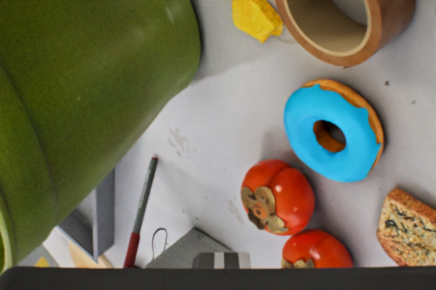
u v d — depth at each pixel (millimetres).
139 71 738
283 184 791
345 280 162
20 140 634
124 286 159
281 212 795
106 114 709
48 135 658
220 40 805
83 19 695
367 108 694
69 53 676
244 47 785
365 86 701
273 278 164
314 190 825
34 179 652
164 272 167
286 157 828
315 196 828
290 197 789
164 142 974
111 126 720
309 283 161
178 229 1060
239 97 831
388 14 591
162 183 1027
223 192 942
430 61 636
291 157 823
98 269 169
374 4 583
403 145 705
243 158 880
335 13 671
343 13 674
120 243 1204
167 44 771
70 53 677
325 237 819
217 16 789
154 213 1082
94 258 1195
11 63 638
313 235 820
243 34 776
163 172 1011
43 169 657
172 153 974
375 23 591
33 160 646
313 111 710
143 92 750
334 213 821
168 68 780
